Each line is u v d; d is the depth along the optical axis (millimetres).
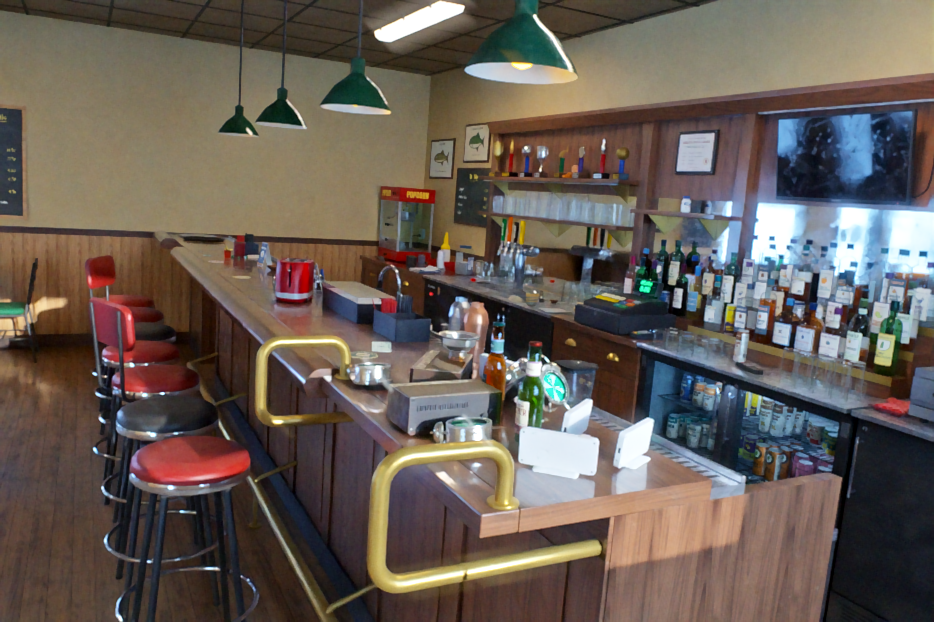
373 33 5961
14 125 6255
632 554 1475
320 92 7399
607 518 1440
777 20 3952
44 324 6619
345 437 2900
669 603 1549
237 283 3939
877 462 2782
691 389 3857
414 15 5067
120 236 6778
